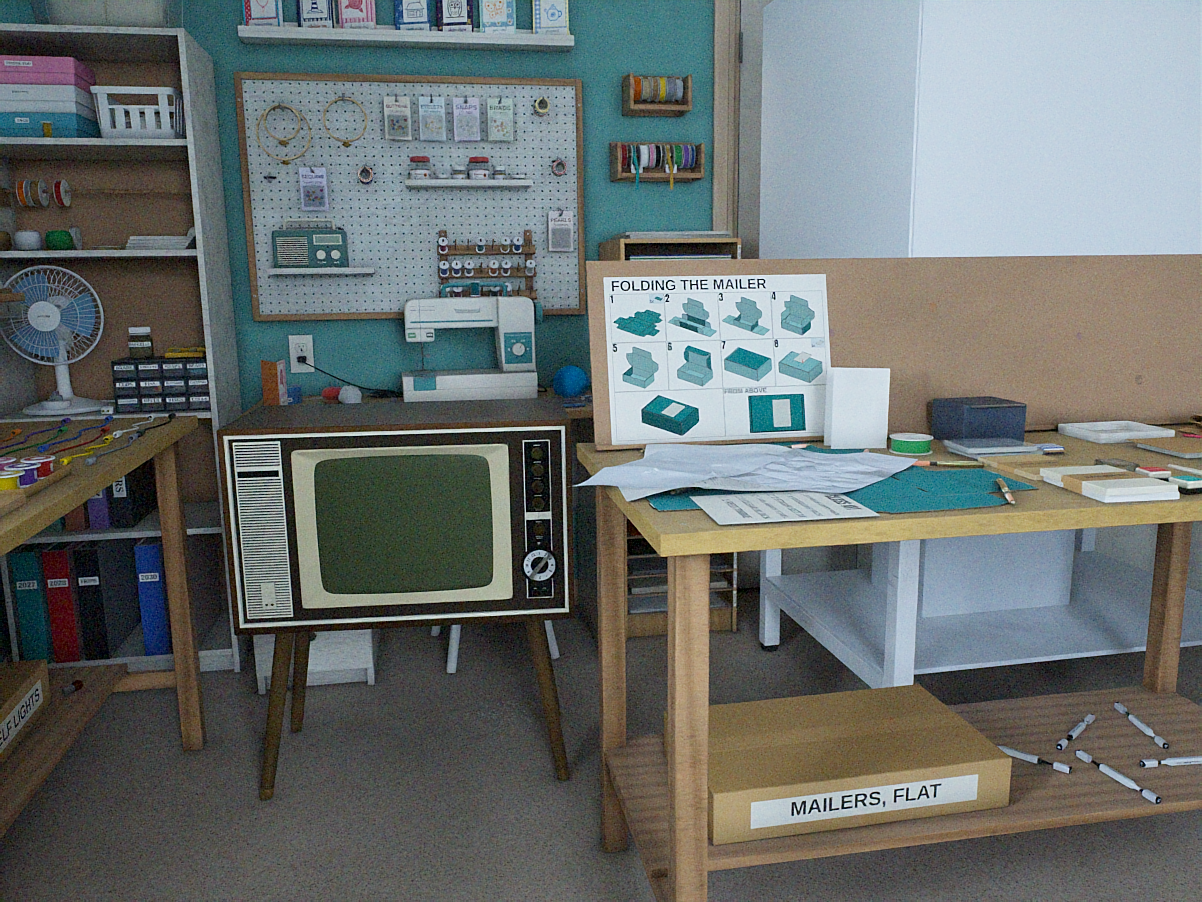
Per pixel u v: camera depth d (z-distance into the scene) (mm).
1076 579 2705
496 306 2708
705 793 1259
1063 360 1845
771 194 2546
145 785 2123
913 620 2032
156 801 2057
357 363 2986
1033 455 1551
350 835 1921
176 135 2509
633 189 3042
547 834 1914
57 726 1937
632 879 1768
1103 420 1856
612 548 1740
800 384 1750
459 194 2926
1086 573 2757
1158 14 1881
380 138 2857
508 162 2935
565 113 2939
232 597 1956
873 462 1500
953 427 1690
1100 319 1861
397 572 2007
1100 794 1631
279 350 2937
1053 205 1909
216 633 2839
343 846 1884
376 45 2810
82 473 1557
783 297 1750
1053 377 1840
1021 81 1849
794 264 1757
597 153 3002
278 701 2041
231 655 2742
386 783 2116
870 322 1779
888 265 1789
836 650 2326
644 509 1265
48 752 1830
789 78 2393
